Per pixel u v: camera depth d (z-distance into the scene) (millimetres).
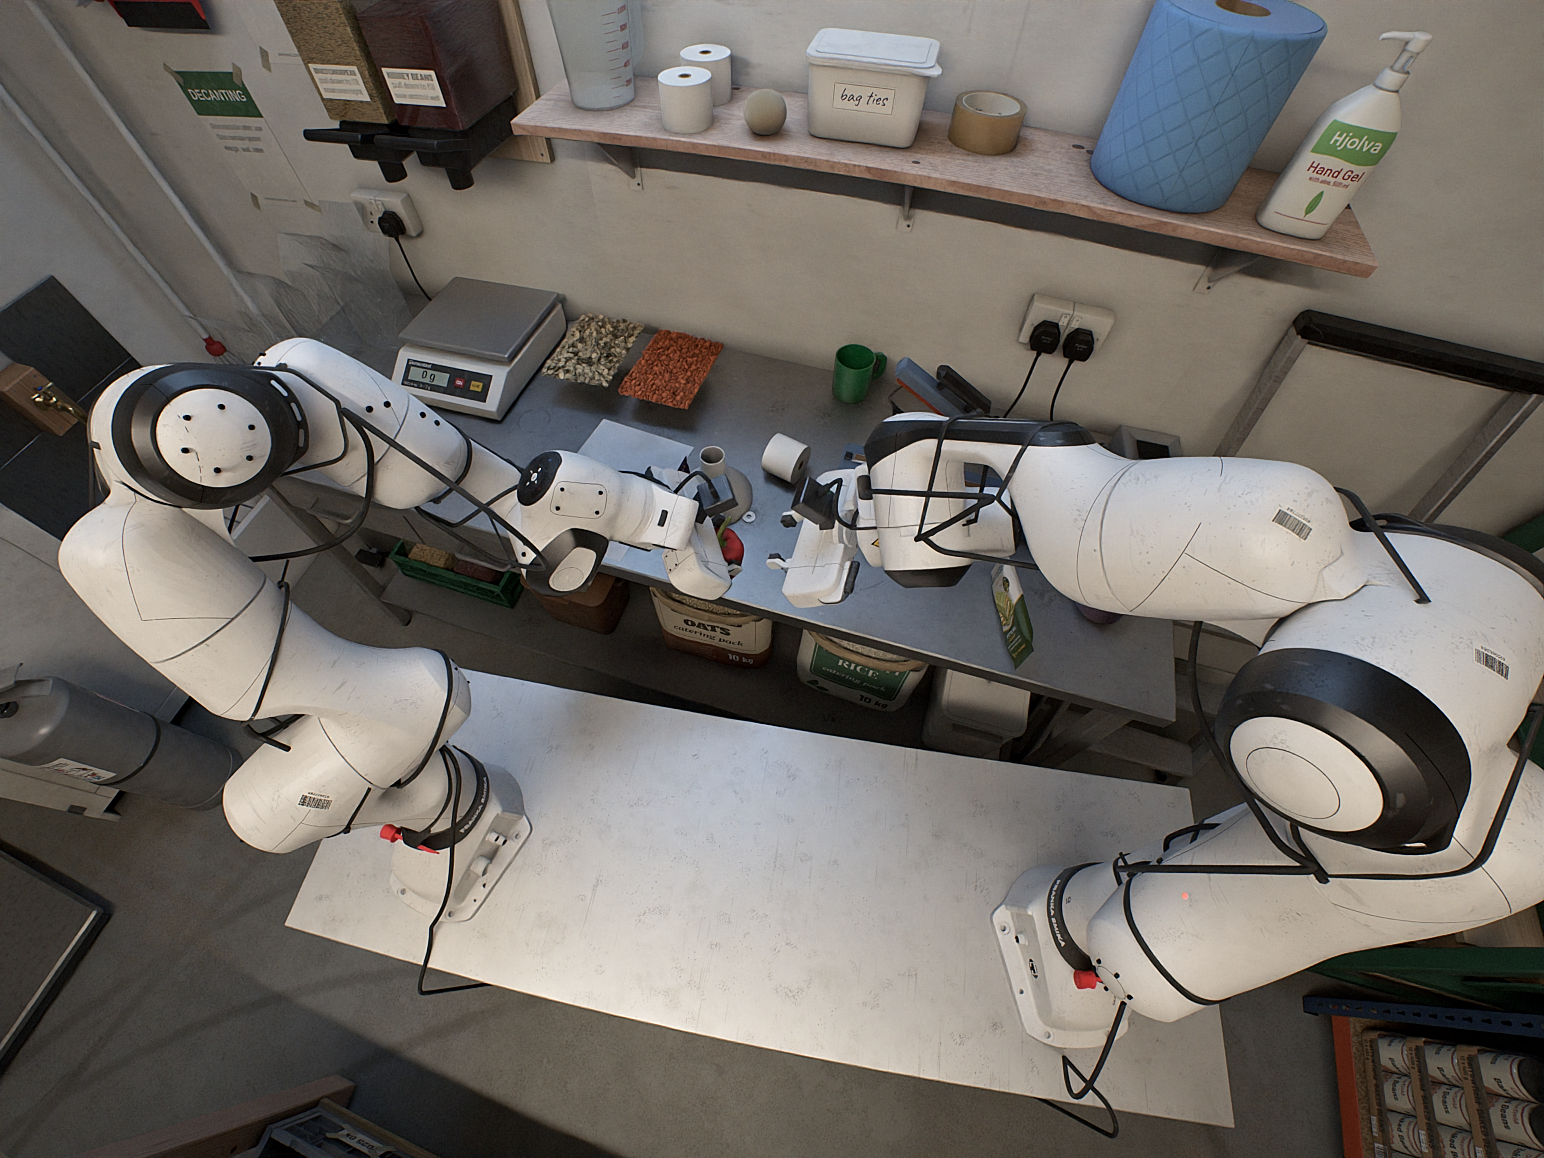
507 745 945
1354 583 306
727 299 1317
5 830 1690
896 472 611
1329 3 663
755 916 819
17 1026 1367
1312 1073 1368
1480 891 285
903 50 761
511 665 1977
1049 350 1105
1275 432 1145
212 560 455
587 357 1261
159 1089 1374
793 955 794
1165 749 1586
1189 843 536
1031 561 1097
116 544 406
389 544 2137
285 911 1592
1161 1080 707
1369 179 784
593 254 1319
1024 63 815
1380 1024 1305
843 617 1043
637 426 1276
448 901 793
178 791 1600
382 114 958
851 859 856
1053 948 708
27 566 1350
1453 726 247
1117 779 904
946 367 910
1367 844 277
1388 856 313
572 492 688
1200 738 1595
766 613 1067
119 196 1588
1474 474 972
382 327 1475
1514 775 270
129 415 369
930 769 920
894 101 776
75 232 1606
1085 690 969
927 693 1705
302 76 1147
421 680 594
